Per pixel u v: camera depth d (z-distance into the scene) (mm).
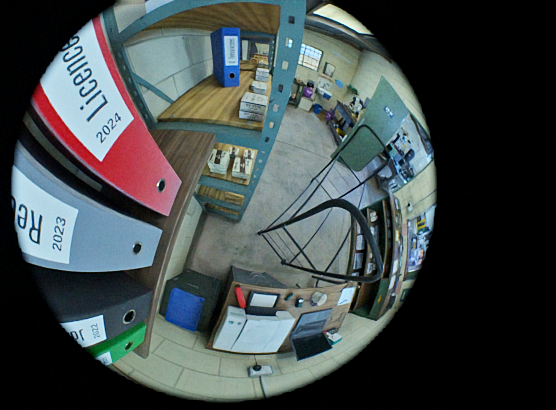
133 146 101
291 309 438
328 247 1182
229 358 234
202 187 1095
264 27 215
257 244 1324
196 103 408
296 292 494
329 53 907
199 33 306
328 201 313
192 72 471
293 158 1835
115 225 92
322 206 341
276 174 1714
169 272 791
